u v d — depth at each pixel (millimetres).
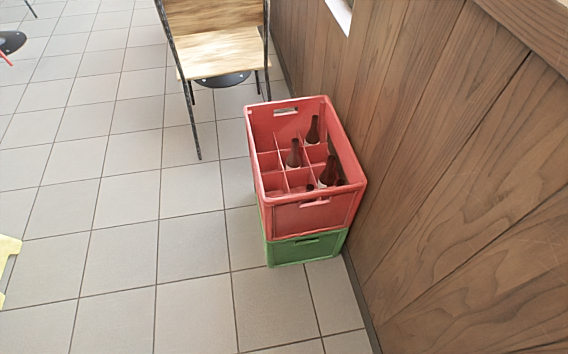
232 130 1757
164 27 1062
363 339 1121
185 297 1218
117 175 1580
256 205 1463
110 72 2102
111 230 1396
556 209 363
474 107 466
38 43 2338
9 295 1230
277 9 1929
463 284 554
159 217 1432
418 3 559
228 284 1246
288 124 1179
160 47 2274
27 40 2367
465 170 506
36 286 1250
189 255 1321
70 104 1913
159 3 983
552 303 385
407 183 697
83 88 2004
